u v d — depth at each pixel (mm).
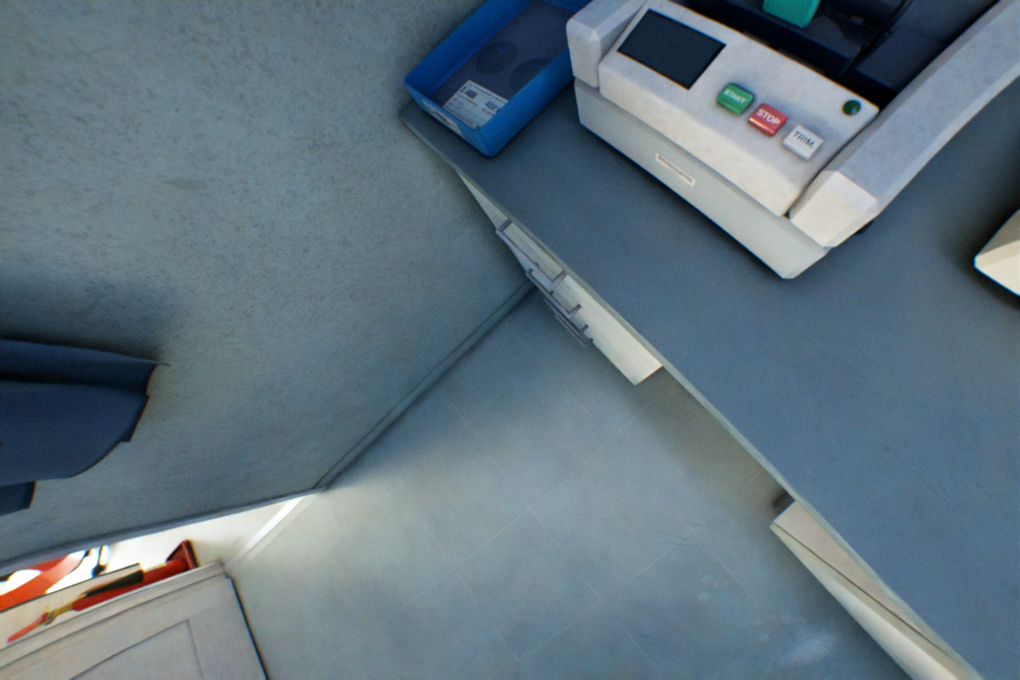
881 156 173
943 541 213
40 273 326
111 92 276
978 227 249
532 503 1161
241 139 390
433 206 701
